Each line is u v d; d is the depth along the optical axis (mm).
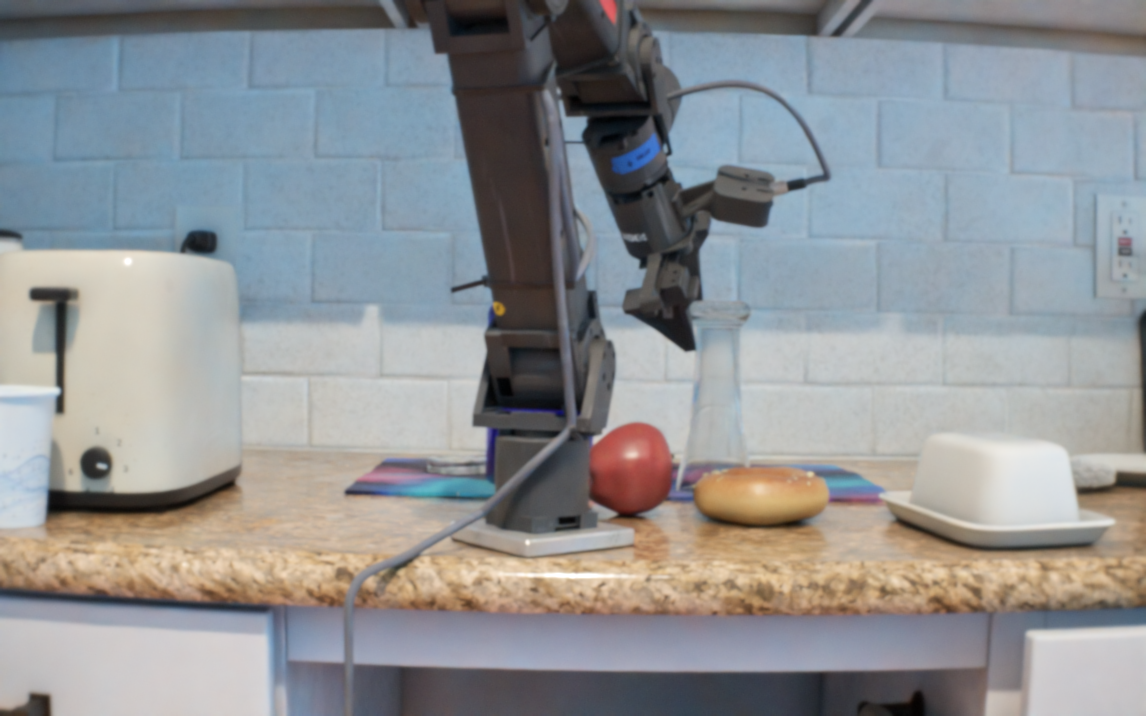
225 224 1430
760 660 837
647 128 1011
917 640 836
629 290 1076
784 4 1387
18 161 1438
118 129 1434
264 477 1186
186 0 1253
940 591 793
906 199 1424
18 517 851
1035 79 1419
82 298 928
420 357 1435
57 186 1436
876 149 1425
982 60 1420
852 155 1424
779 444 1432
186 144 1433
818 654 837
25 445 850
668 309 1082
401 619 840
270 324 1437
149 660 817
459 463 1213
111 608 817
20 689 819
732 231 1428
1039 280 1424
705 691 1425
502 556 815
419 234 1434
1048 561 803
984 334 1426
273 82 1431
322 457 1372
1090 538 847
